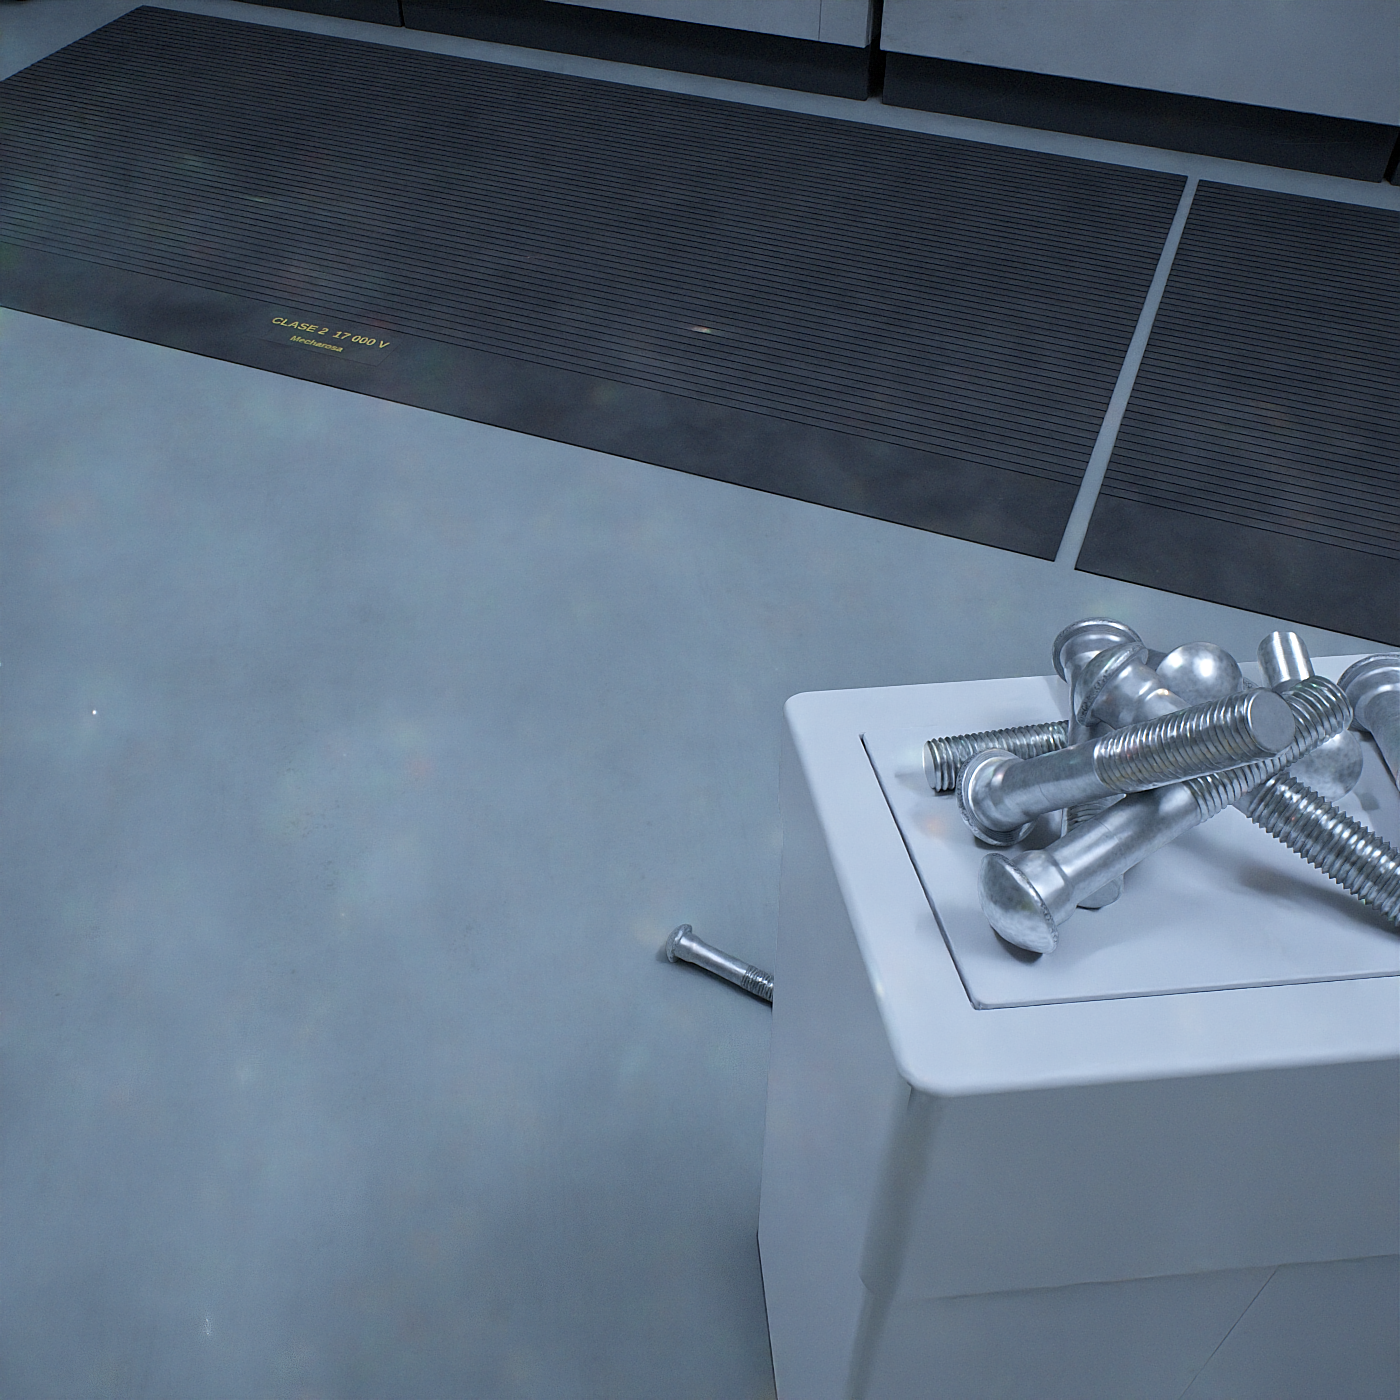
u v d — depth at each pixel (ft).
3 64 7.992
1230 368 5.699
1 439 5.404
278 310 6.054
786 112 7.464
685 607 4.704
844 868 1.516
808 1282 2.183
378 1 8.294
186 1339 3.039
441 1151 3.341
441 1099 3.437
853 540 4.949
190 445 5.371
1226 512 5.035
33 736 4.300
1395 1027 1.243
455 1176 3.297
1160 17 6.619
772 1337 2.970
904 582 4.789
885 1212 1.401
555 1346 3.025
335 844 3.998
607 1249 3.173
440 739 4.284
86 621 4.668
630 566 4.855
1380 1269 1.640
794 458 5.279
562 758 4.227
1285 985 1.303
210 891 3.884
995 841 1.522
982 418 5.458
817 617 4.666
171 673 4.492
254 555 4.906
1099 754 1.354
